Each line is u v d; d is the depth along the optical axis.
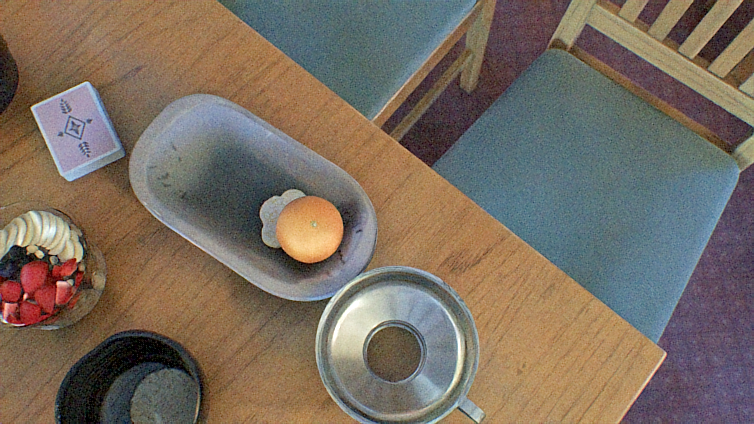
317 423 0.624
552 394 0.634
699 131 1.077
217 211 0.669
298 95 0.730
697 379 1.361
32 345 0.644
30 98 0.726
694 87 1.010
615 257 0.962
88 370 0.578
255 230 0.667
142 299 0.658
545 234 0.973
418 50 1.083
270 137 0.662
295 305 0.658
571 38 1.081
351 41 1.070
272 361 0.641
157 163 0.656
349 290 0.610
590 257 0.962
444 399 0.598
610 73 1.109
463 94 1.557
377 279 0.623
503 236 0.682
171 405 0.613
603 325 0.654
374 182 0.699
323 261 0.641
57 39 0.749
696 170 1.009
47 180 0.696
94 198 0.691
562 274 0.670
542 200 0.986
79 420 0.575
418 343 0.647
